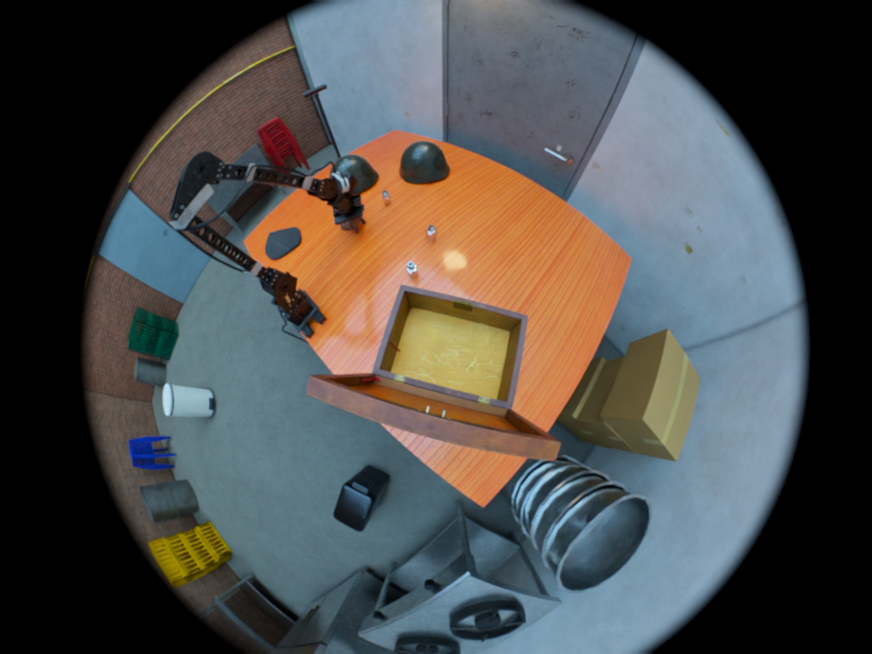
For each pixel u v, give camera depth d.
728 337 0.474
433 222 0.734
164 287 1.150
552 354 0.622
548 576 0.683
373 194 0.782
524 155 0.807
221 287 1.650
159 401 1.268
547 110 0.498
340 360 0.618
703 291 0.540
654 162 0.361
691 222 0.401
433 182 0.795
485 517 1.209
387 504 1.231
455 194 0.774
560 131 0.563
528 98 0.487
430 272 0.683
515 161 0.875
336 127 1.212
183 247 1.221
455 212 0.747
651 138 0.283
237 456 1.243
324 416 1.367
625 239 0.792
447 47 0.331
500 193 0.781
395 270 0.685
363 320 0.646
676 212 0.442
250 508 1.122
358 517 0.870
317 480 1.252
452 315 0.629
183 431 1.225
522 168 0.891
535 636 0.315
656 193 0.466
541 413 0.583
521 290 0.670
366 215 0.750
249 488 1.178
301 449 1.303
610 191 0.653
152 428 1.020
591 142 0.512
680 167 0.272
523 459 0.553
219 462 1.203
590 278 0.688
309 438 1.326
